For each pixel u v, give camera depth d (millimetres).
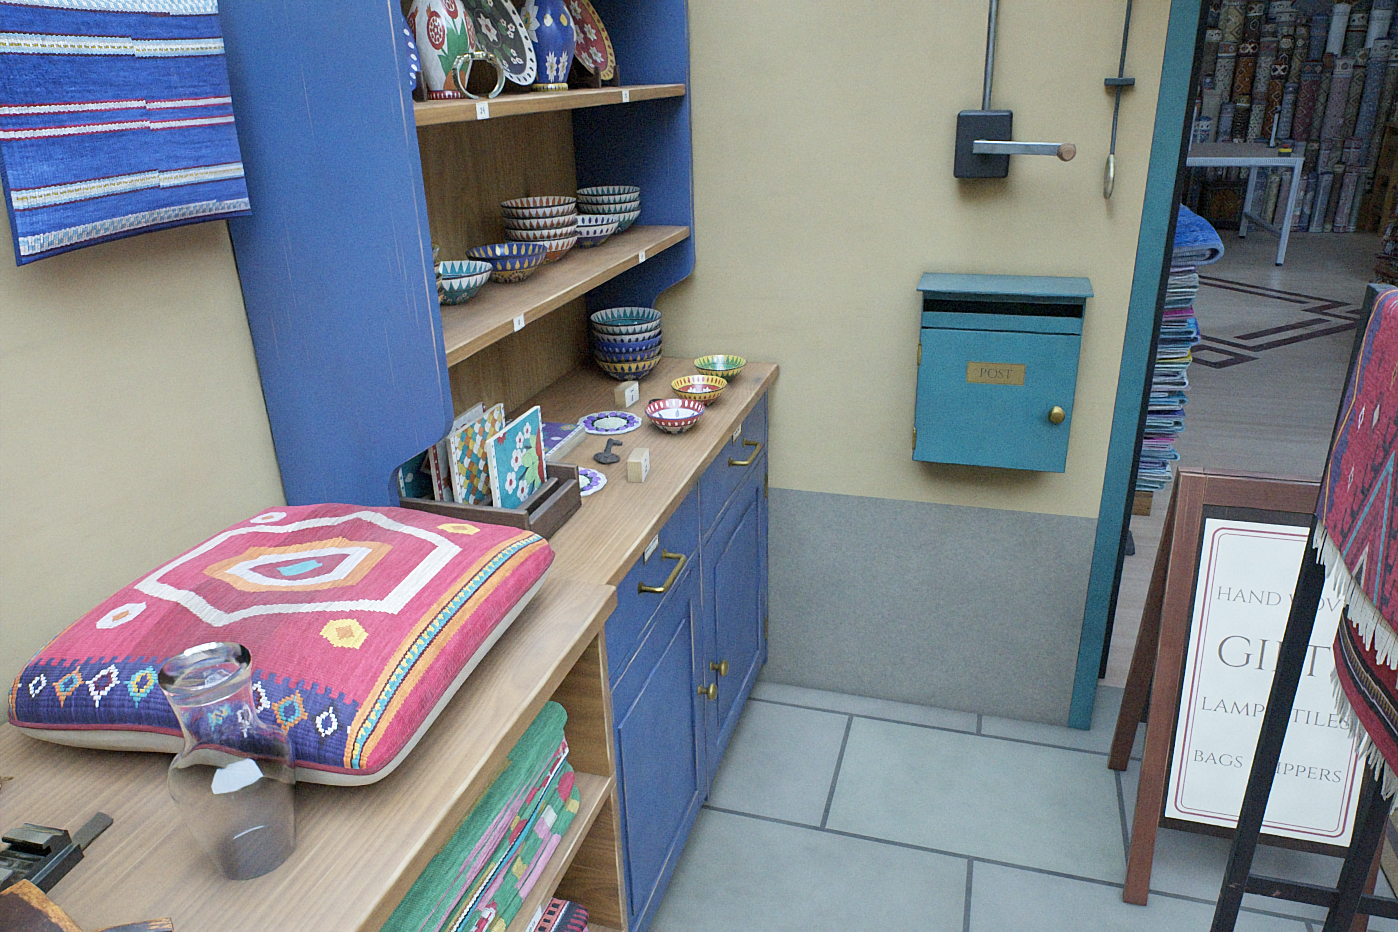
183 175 995
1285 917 1759
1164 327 3070
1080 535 2098
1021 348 1854
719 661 1963
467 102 1174
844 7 1842
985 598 2222
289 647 833
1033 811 2034
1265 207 8390
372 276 1132
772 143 1978
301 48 1048
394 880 746
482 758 874
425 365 1157
